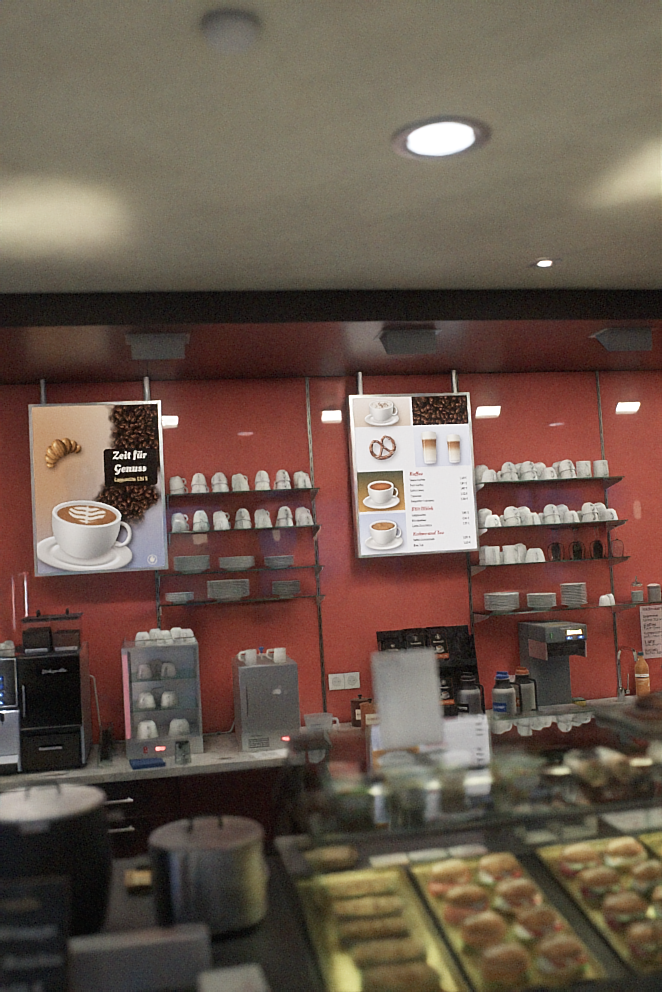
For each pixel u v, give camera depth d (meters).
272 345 4.266
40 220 2.876
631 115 2.361
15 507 4.794
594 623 5.302
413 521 5.014
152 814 4.154
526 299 4.017
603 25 1.924
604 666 5.295
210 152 2.458
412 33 1.924
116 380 4.897
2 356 4.164
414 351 4.135
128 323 3.715
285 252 3.340
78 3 1.746
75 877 2.142
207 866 2.203
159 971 1.948
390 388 5.183
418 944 2.203
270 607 4.988
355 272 3.636
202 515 4.745
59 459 4.714
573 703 5.077
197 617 4.918
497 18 1.881
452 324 4.042
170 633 4.544
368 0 1.795
